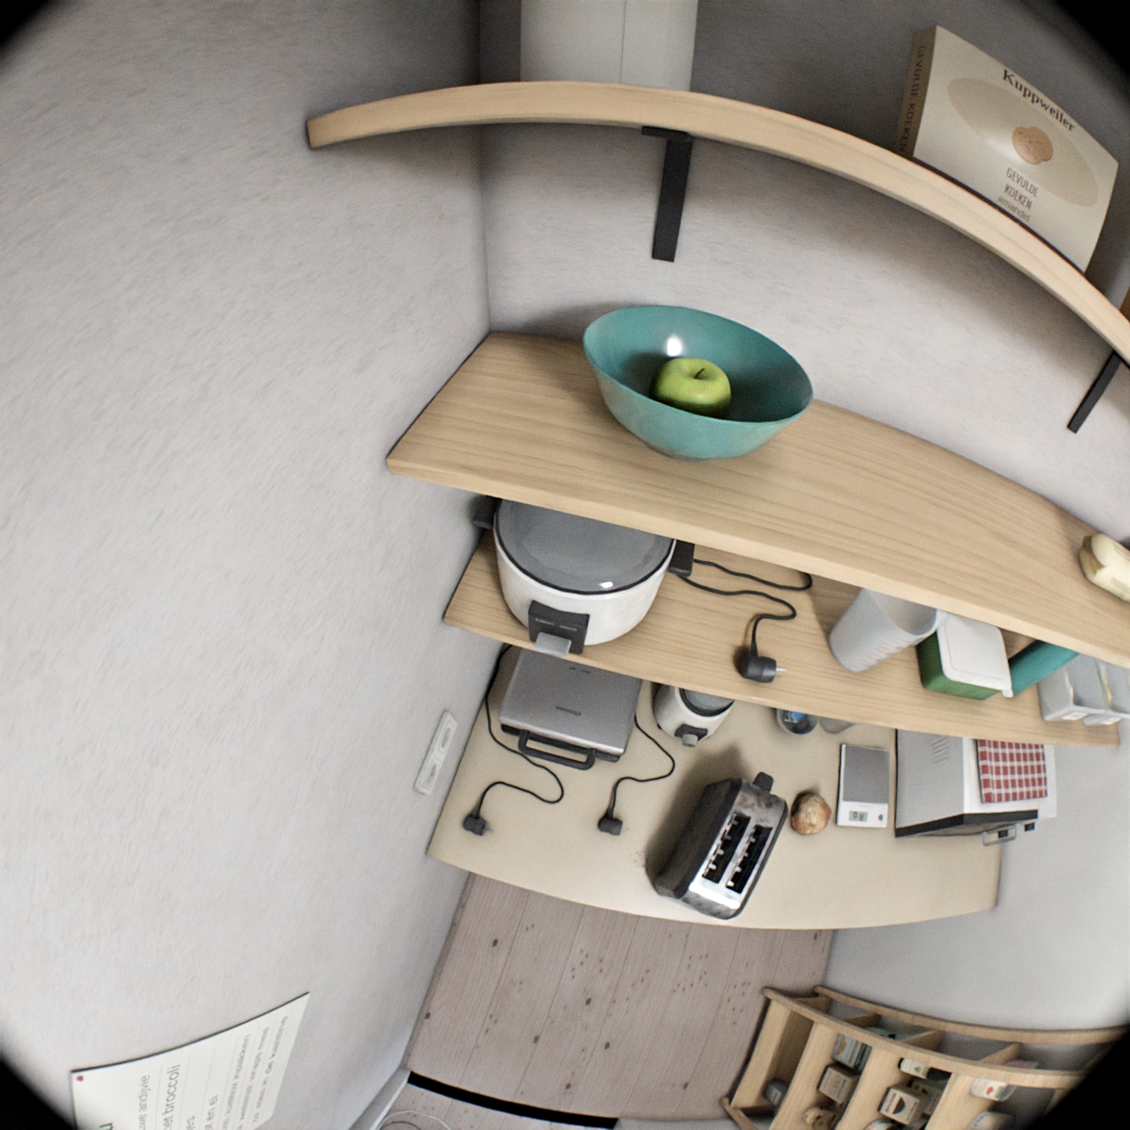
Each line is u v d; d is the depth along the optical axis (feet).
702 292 1.357
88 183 0.214
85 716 0.424
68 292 0.275
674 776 2.939
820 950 3.787
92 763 0.426
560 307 1.565
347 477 1.089
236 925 0.759
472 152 1.068
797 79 0.655
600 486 1.169
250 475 0.754
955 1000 1.437
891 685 1.800
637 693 2.941
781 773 2.908
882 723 1.711
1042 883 1.420
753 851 2.228
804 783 2.844
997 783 1.882
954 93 0.292
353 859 1.502
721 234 1.167
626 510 1.124
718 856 2.308
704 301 1.381
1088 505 1.165
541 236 1.347
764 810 2.261
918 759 2.569
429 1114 2.336
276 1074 0.711
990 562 1.052
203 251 0.465
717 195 1.065
